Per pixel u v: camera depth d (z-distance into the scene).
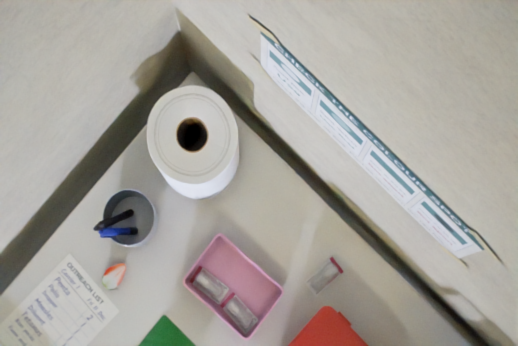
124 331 1.734
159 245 1.746
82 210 1.751
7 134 1.333
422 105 0.937
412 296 1.740
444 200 1.167
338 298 1.740
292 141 1.702
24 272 1.742
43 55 1.237
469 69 0.765
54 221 1.941
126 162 1.757
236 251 1.742
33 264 1.743
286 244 1.747
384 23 0.837
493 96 0.770
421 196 1.236
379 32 0.867
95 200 1.752
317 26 1.008
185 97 1.544
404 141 1.097
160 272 1.742
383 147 1.191
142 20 1.491
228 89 1.810
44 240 1.985
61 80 1.366
